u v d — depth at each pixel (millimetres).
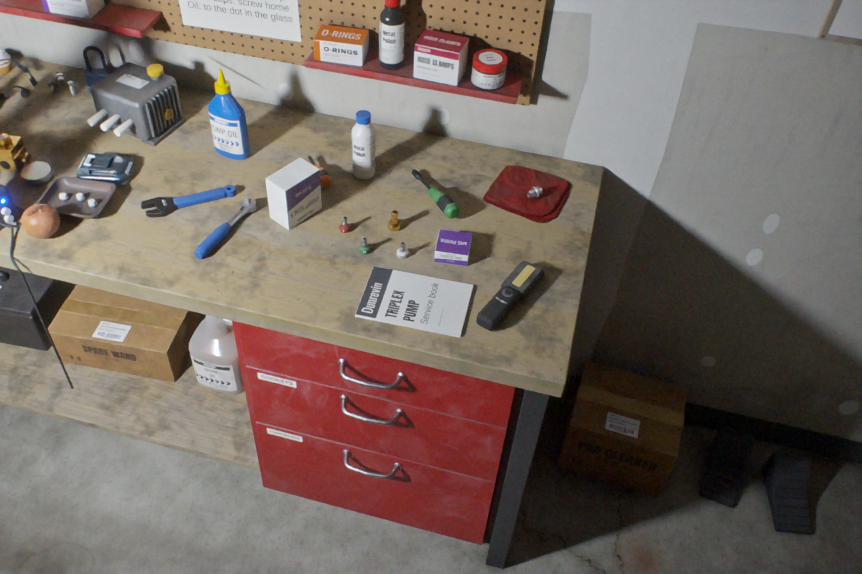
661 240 2076
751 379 2341
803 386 2306
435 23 1791
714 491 2365
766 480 2396
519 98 1867
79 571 2164
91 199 1782
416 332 1584
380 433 1870
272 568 2186
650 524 2308
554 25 1747
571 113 1886
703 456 2467
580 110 1874
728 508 2351
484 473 1872
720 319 2211
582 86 1831
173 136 1987
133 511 2286
